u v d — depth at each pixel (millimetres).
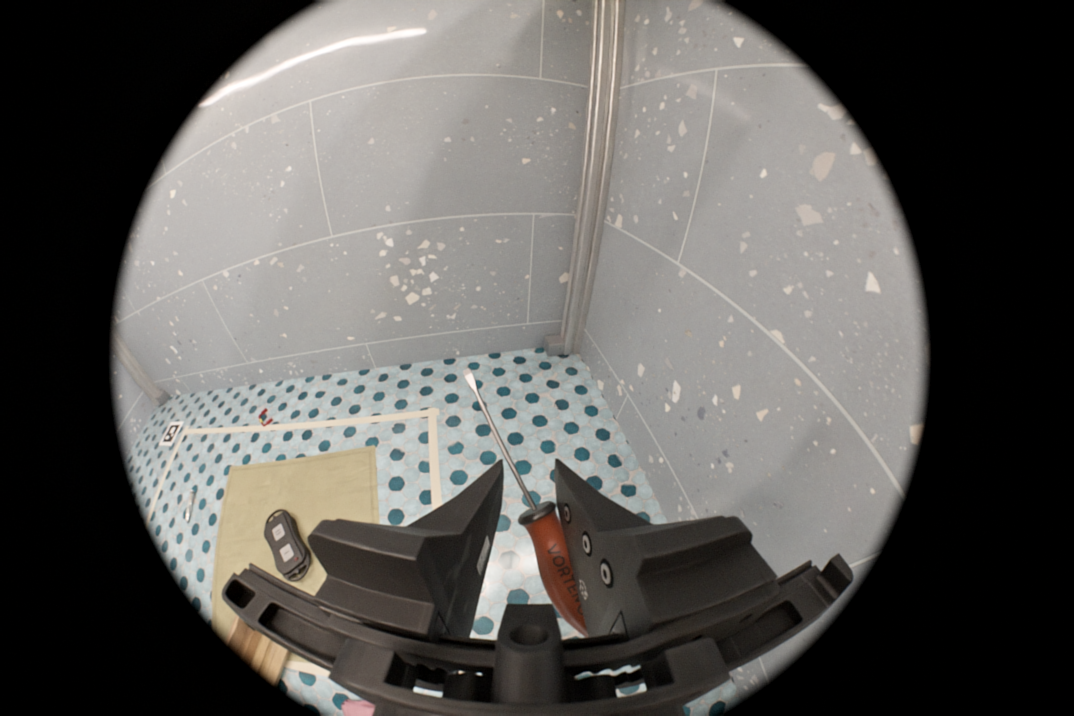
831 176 84
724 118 153
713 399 259
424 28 189
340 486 361
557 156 377
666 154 249
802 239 128
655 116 238
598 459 433
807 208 115
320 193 318
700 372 277
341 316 476
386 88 243
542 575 89
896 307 62
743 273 198
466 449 442
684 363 304
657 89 213
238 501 286
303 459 385
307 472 367
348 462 397
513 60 253
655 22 149
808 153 94
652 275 341
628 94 265
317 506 325
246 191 258
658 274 329
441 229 424
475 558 69
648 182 299
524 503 373
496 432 116
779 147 116
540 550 93
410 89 255
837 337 113
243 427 407
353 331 506
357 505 342
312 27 126
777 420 174
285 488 334
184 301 306
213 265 302
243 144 205
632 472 411
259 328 426
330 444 419
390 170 334
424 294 498
